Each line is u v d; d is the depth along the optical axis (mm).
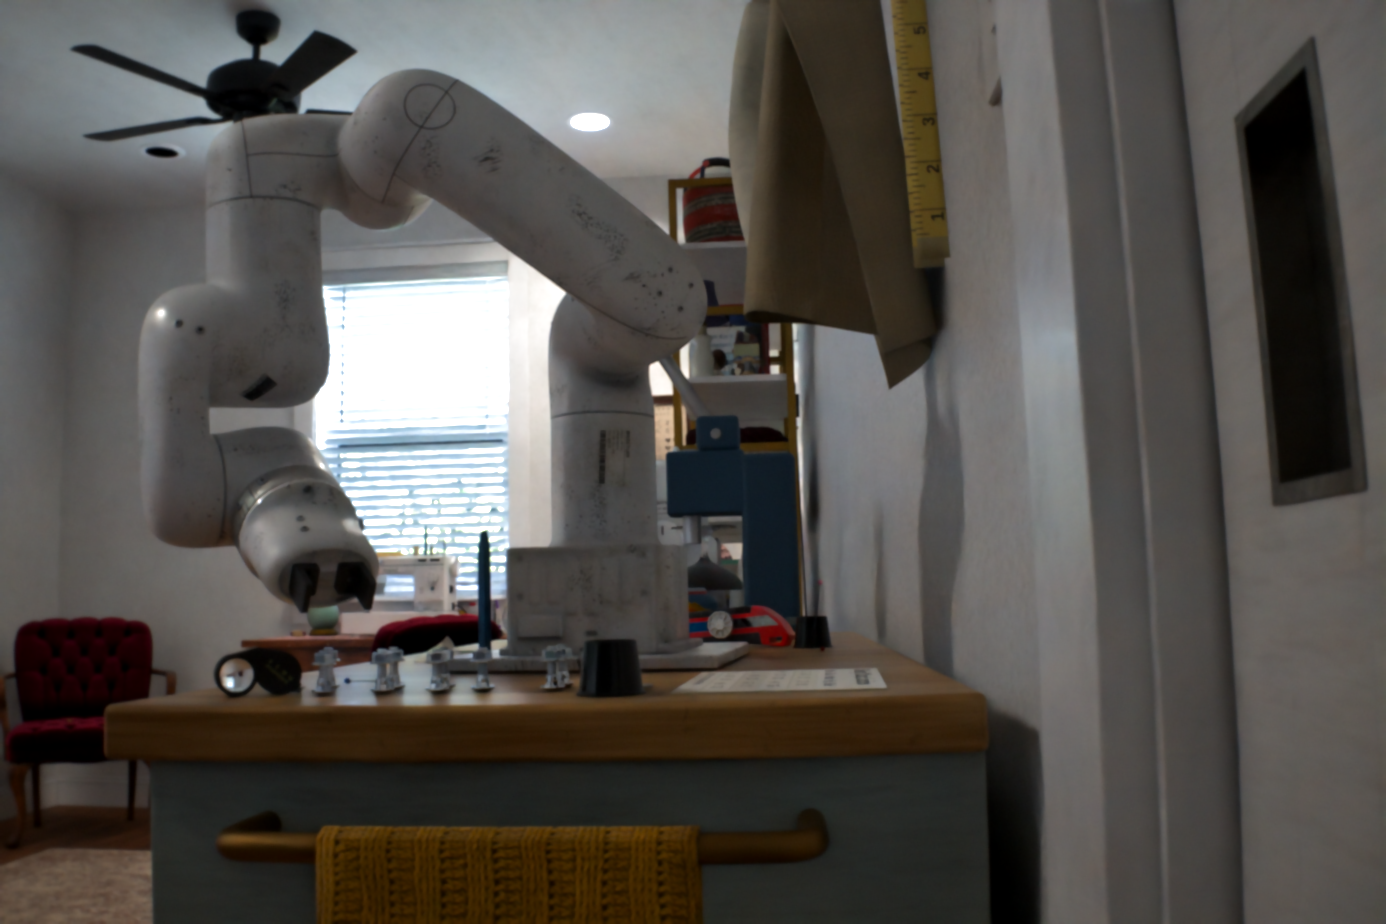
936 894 561
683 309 819
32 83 4065
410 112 747
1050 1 419
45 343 5241
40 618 5125
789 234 872
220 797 587
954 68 735
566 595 831
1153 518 390
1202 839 376
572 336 883
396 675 671
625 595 824
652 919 505
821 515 2859
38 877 3708
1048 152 430
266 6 3643
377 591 4838
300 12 3697
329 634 4928
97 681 4766
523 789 579
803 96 888
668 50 4089
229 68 3553
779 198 872
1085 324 404
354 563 724
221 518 752
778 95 879
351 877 514
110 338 5411
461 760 572
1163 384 395
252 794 586
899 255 816
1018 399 591
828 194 887
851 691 596
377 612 4864
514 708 573
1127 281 404
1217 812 376
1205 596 385
